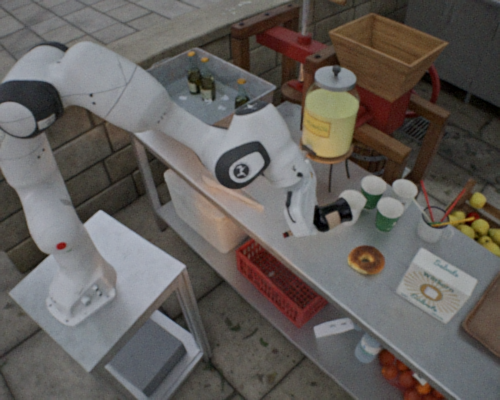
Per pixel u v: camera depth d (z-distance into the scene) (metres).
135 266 1.149
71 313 1.013
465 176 2.473
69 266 0.956
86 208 2.134
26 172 0.718
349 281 1.095
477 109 2.977
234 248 1.905
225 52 2.226
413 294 1.010
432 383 0.914
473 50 2.695
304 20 1.583
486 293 1.027
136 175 2.278
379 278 1.098
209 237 1.867
